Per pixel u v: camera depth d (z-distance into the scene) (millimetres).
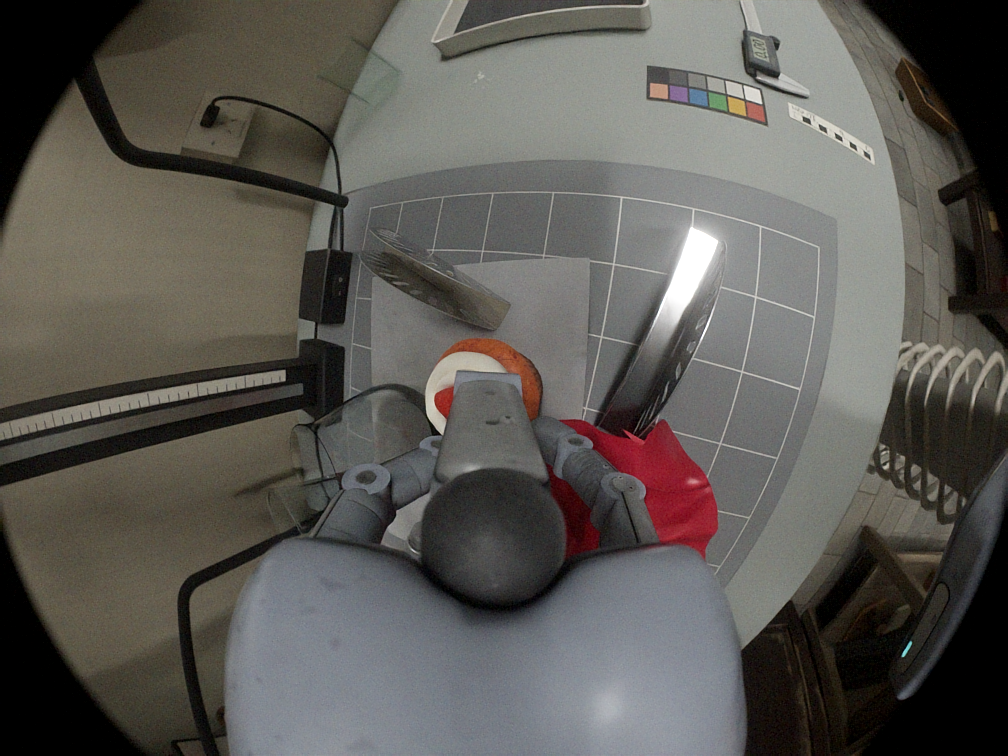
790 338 132
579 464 113
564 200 186
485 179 209
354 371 303
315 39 203
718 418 161
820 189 109
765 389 144
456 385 76
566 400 206
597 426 181
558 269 196
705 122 143
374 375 288
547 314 204
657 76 147
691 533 150
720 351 156
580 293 192
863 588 325
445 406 160
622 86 164
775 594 154
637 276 174
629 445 153
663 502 166
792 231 118
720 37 101
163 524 209
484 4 181
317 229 352
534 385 169
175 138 129
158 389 132
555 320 202
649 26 126
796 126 102
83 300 91
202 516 278
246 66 150
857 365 117
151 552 178
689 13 102
